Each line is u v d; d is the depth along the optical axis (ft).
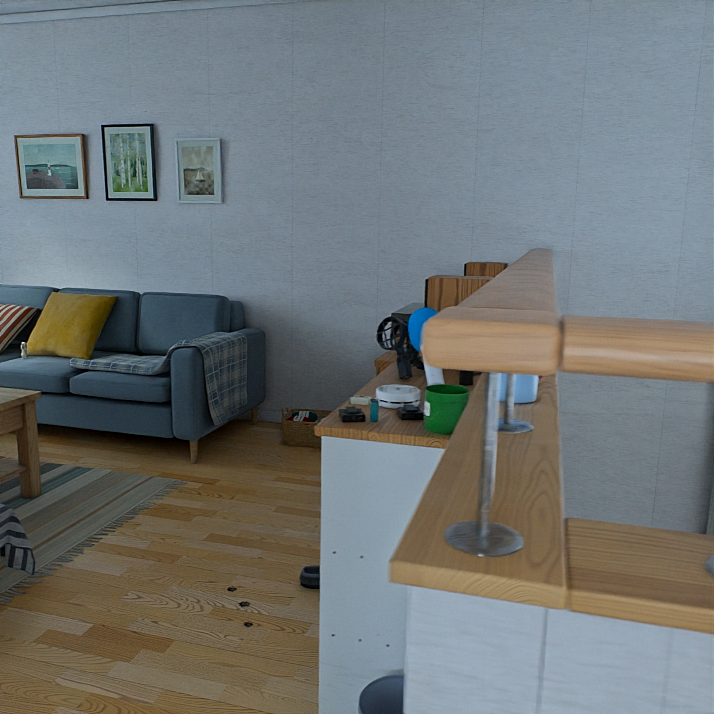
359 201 12.587
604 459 12.153
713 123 10.807
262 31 12.551
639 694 1.857
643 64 10.937
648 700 1.853
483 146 11.823
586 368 1.756
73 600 7.096
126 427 11.340
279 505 9.650
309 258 13.042
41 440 12.338
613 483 12.181
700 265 11.201
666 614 1.749
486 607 1.937
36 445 9.657
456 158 11.981
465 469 2.703
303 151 12.720
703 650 1.790
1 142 14.502
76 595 7.193
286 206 12.993
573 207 11.588
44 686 5.765
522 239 11.905
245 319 13.628
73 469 10.867
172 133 13.386
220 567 7.850
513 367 1.796
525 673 1.939
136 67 13.360
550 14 11.186
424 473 4.559
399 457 4.589
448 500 2.386
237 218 13.310
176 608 6.987
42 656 6.165
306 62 12.424
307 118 12.594
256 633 6.583
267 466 11.227
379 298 12.794
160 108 13.366
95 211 14.156
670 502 11.965
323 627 4.975
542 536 2.117
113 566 7.822
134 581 7.501
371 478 4.671
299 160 12.770
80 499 9.672
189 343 10.955
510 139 11.682
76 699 5.615
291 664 6.124
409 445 4.555
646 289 11.489
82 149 13.886
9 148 14.472
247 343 12.511
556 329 1.764
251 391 12.846
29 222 14.647
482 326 1.807
